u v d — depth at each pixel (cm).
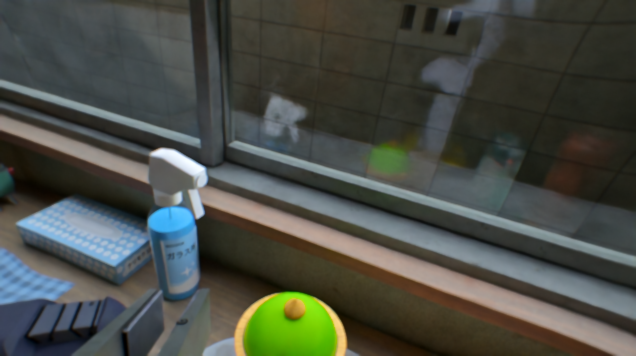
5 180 68.9
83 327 40.7
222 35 50.7
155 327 14.5
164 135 60.7
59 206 66.8
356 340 53.5
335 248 47.3
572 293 41.8
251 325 35.7
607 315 40.6
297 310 34.2
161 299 15.1
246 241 61.2
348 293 56.8
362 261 45.9
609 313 40.4
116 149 63.3
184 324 12.3
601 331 39.9
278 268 61.0
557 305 42.4
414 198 51.0
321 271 57.0
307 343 33.4
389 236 47.9
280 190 55.2
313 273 58.0
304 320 34.6
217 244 64.8
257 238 59.7
